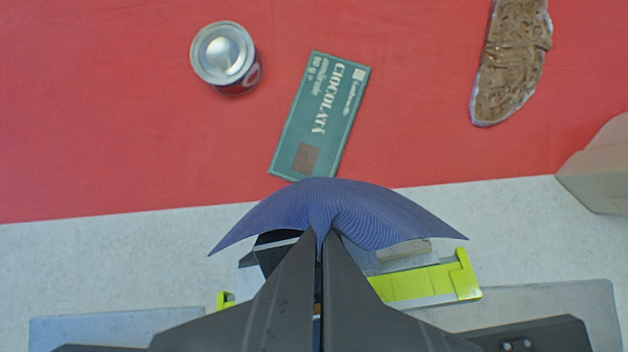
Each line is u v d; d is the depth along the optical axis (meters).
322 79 0.355
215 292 0.355
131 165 0.377
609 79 0.340
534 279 0.328
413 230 0.148
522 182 0.338
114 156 0.380
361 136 0.357
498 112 0.335
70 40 0.399
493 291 0.320
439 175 0.345
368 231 0.124
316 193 0.135
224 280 0.355
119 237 0.370
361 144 0.356
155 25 0.391
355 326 0.075
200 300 0.355
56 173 0.384
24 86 0.399
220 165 0.367
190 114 0.376
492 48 0.340
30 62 0.401
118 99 0.386
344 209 0.121
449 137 0.348
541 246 0.330
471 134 0.346
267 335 0.072
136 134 0.380
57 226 0.378
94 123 0.386
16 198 0.385
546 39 0.334
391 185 0.349
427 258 0.206
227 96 0.375
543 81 0.345
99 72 0.392
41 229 0.379
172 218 0.367
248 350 0.069
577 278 0.325
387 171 0.350
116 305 0.363
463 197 0.342
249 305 0.080
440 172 0.345
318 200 0.126
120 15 0.397
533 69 0.335
